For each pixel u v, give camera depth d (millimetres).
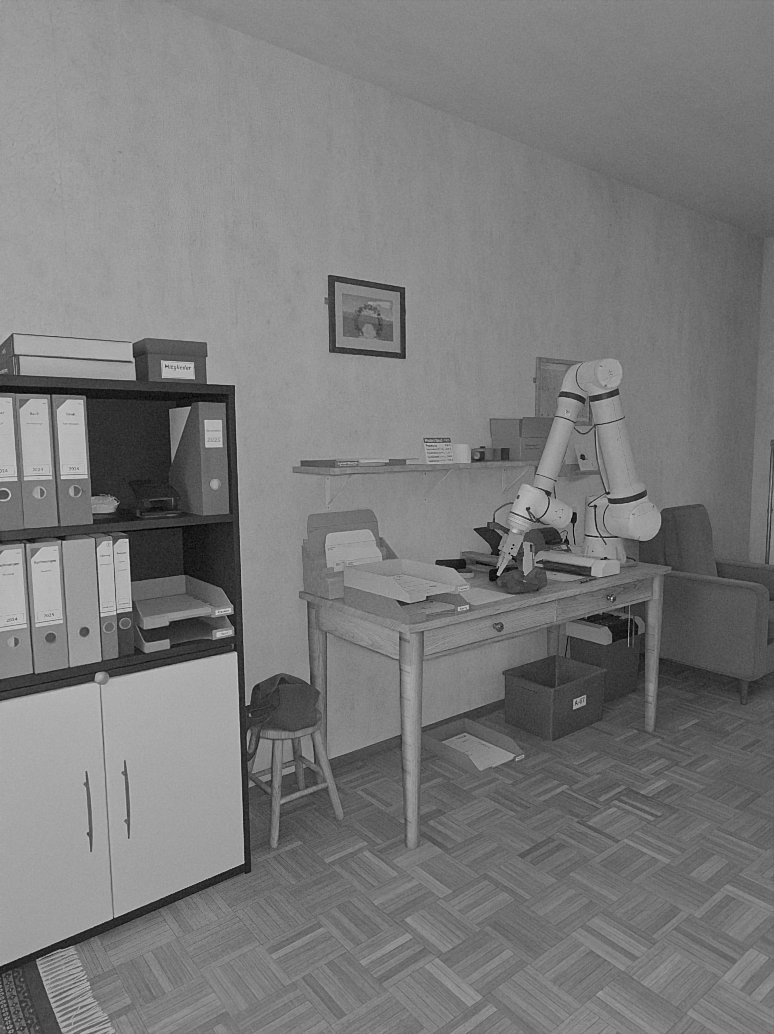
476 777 2647
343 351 2591
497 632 2356
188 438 1943
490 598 2397
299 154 2431
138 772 1834
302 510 2555
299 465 2532
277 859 2137
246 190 2318
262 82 2323
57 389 1699
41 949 1718
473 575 2774
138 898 1862
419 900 1940
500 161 3048
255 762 2516
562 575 2779
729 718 3184
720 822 2321
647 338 3875
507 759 2776
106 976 1673
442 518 3001
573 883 2009
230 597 2001
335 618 2435
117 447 2106
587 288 3503
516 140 3098
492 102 2749
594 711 3128
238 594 1976
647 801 2460
